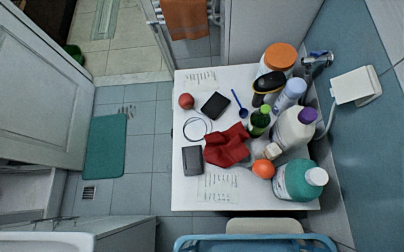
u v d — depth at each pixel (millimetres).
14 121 1146
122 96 1899
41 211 1452
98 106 1896
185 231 1437
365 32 475
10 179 1676
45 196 1506
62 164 1465
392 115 414
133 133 1753
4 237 755
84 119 1757
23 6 1549
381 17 427
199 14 1078
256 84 645
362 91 456
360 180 520
